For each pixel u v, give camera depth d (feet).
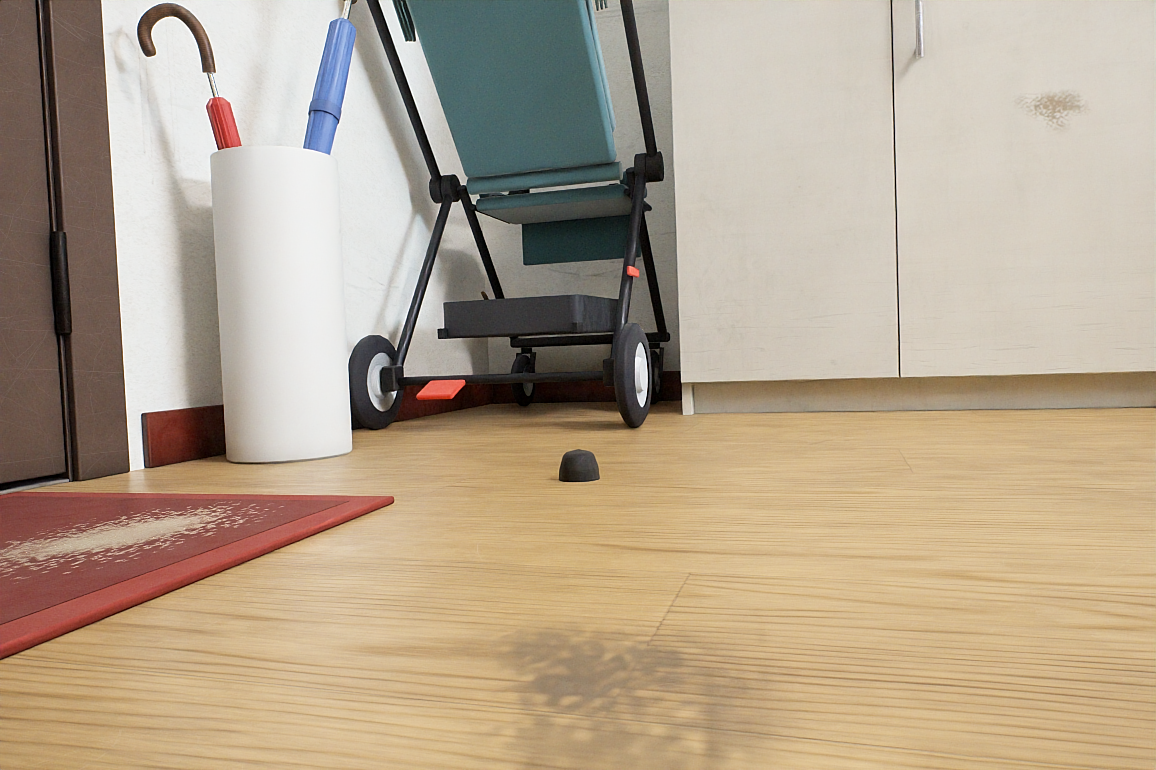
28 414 3.063
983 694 1.011
